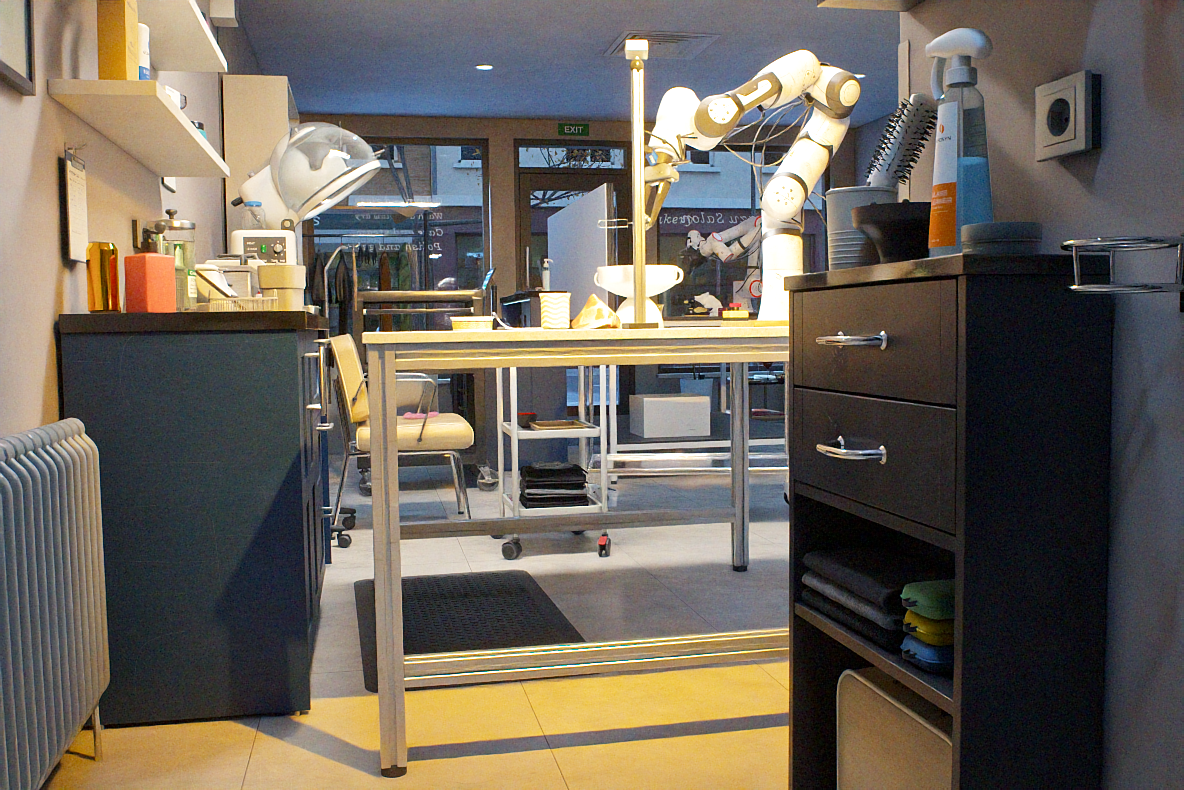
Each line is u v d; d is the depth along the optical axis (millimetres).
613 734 2230
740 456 3686
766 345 2122
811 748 1501
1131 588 1066
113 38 2268
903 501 1165
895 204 1246
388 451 1984
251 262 3395
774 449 7340
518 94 7826
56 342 2222
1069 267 1048
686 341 2088
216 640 2308
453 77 7258
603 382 3968
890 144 1382
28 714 1545
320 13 5720
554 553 4050
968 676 1057
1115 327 1081
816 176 2911
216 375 2275
